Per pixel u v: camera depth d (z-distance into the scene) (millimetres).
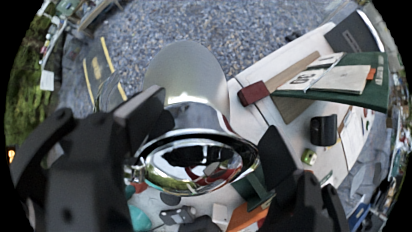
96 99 69
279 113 366
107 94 82
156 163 54
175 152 53
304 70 339
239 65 1093
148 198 401
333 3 401
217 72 120
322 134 275
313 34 341
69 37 1277
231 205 383
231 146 64
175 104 75
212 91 92
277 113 367
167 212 361
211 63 124
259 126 371
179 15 1113
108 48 1177
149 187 365
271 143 68
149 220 399
